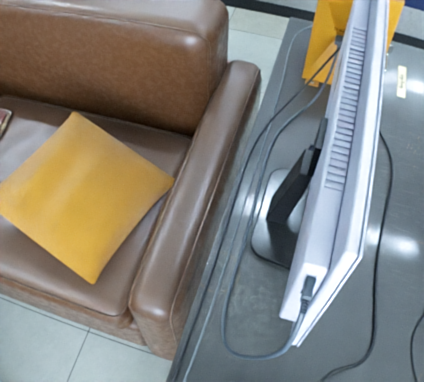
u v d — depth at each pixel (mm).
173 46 1101
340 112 527
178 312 942
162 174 1214
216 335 709
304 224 565
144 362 1392
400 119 950
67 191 1072
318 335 707
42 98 1452
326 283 431
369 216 822
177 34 1075
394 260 775
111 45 1154
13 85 1439
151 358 1399
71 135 1167
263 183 861
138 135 1319
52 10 1123
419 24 2058
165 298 910
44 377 1359
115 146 1193
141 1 1111
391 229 808
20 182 1074
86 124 1223
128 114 1364
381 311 726
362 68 576
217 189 1068
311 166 637
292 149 904
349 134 509
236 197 845
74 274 1091
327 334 707
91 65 1232
